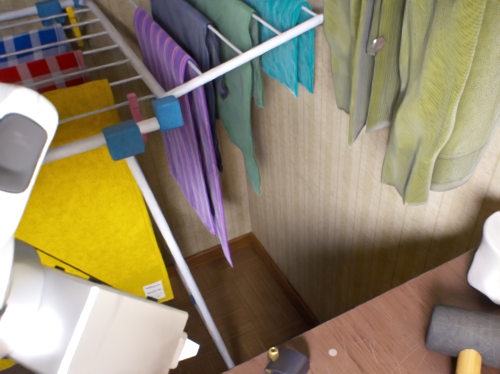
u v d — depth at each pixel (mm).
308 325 1463
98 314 201
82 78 787
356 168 891
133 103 658
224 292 1565
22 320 204
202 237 1582
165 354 240
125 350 217
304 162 1084
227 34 810
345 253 1070
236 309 1515
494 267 485
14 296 200
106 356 209
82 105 683
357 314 514
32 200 732
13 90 186
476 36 379
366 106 570
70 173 736
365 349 484
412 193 508
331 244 1120
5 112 182
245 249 1697
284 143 1144
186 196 982
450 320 448
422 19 408
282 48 770
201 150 856
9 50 829
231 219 1596
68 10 896
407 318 508
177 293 1569
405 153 498
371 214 905
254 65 811
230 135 978
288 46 754
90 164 744
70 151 584
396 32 467
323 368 470
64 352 194
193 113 811
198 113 779
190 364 1383
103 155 745
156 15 917
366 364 472
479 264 506
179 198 1436
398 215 825
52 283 212
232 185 1506
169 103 606
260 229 1582
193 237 1562
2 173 182
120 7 1038
